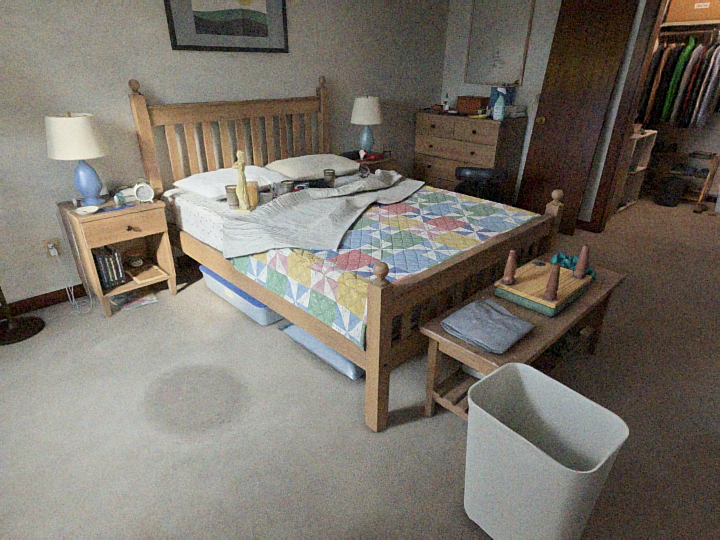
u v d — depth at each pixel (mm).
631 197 4874
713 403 2090
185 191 2941
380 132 4316
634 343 2507
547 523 1253
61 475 1692
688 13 4403
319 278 1916
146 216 2611
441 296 1960
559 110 3851
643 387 2176
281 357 2339
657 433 1916
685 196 4922
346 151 4086
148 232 2647
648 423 1966
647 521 1558
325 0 3462
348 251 2069
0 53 2296
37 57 2395
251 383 2154
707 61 4278
